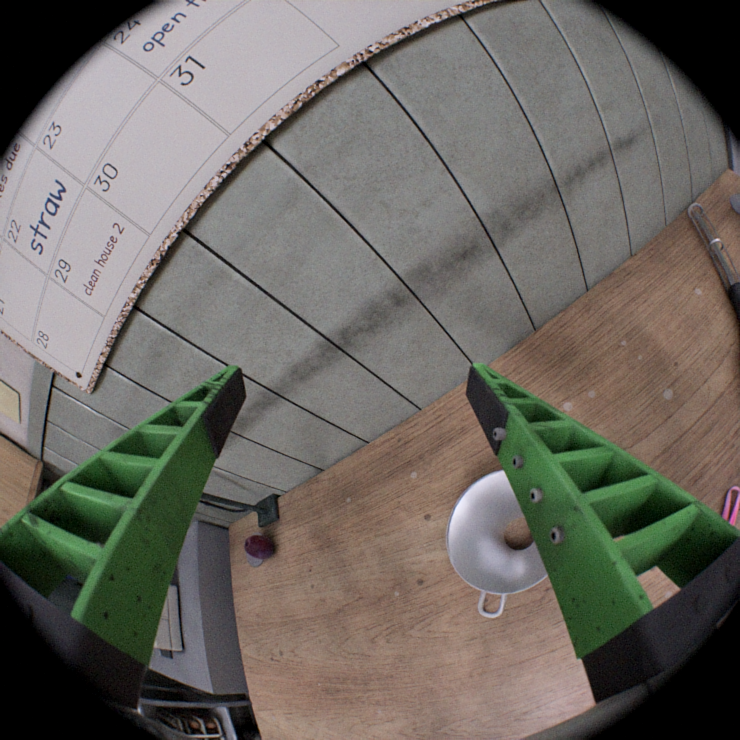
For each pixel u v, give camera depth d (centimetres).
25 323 22.1
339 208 27.4
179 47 12.0
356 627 37.0
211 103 16.9
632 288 35.4
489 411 9.3
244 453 49.4
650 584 19.1
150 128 16.4
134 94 13.5
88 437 38.6
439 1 13.1
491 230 32.0
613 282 37.9
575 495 5.1
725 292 24.2
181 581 56.8
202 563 56.8
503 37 16.4
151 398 37.0
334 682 32.9
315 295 33.3
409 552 39.3
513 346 45.9
